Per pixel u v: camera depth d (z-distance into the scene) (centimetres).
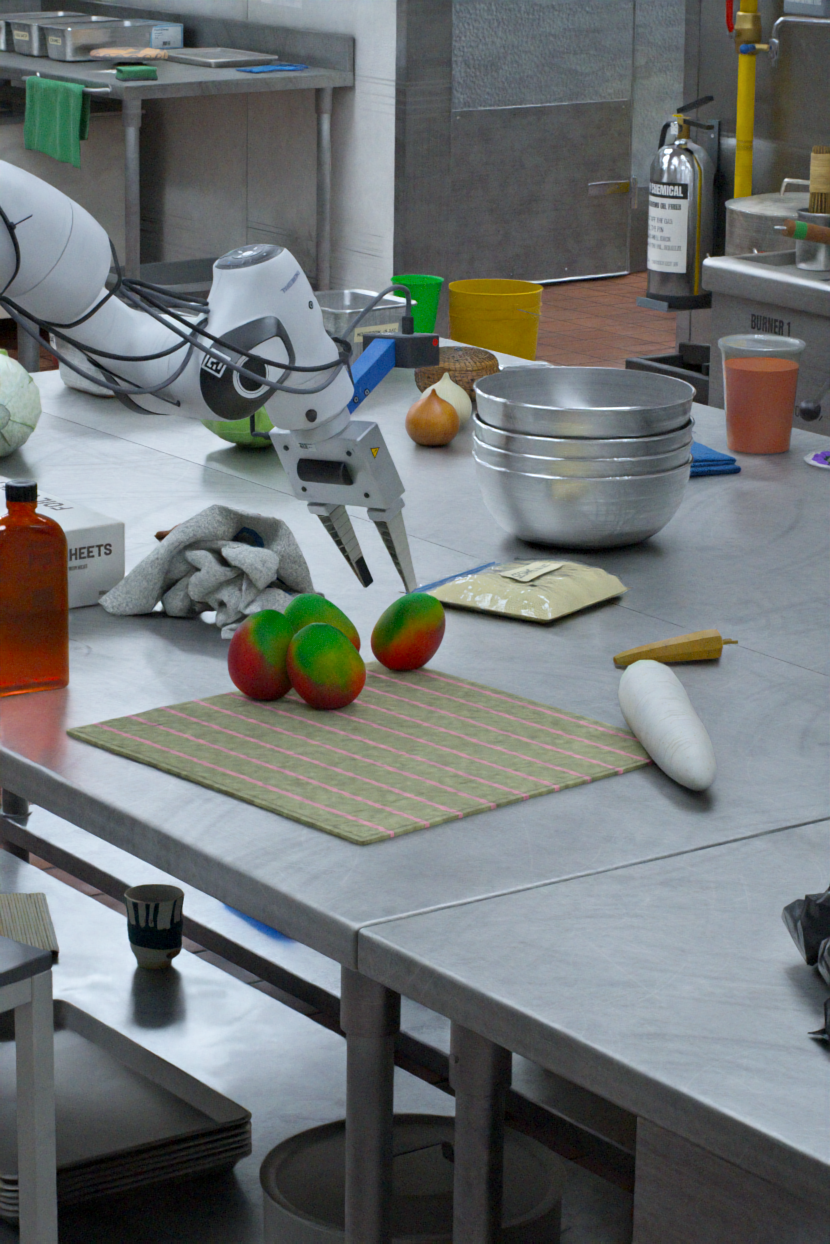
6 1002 305.9
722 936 275.6
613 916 280.0
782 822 304.5
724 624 371.5
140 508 422.6
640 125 1186.1
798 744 328.0
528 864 292.6
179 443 460.8
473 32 1125.4
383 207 964.8
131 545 403.7
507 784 313.2
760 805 309.3
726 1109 241.1
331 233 988.0
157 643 361.0
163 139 1056.8
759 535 412.6
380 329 511.8
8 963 306.4
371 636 348.5
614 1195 384.9
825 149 700.1
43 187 305.4
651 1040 253.5
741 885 287.8
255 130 1013.5
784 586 388.3
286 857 293.6
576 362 1027.2
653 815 306.1
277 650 335.3
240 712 334.7
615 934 275.8
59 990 445.3
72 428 469.7
